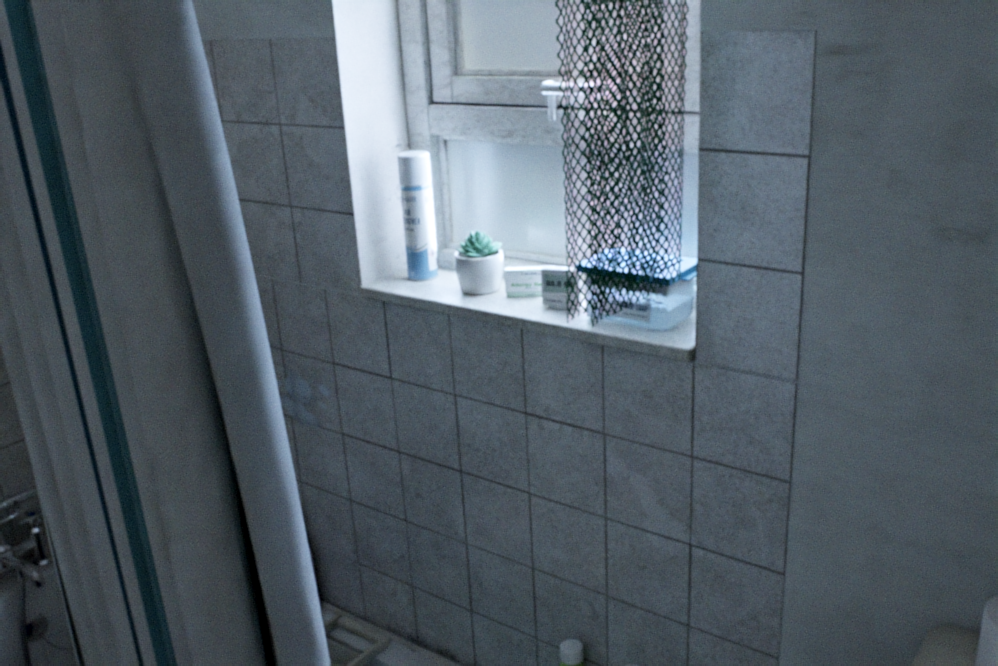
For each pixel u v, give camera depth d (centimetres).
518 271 157.9
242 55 171.3
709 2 117.5
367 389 179.1
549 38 154.6
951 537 120.0
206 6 173.3
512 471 163.0
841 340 120.9
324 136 165.1
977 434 114.1
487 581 175.7
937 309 112.5
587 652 165.7
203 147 61.7
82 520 83.1
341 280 174.0
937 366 114.6
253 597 77.4
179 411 69.1
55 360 75.7
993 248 106.7
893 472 122.1
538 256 167.4
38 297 74.1
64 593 96.6
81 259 68.5
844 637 134.0
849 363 121.2
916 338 115.1
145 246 65.2
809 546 132.9
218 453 71.4
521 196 167.0
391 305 168.2
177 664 79.6
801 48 112.4
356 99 162.4
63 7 61.0
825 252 118.6
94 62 61.6
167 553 75.9
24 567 214.4
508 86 158.9
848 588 131.2
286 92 167.4
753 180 121.2
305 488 201.2
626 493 149.5
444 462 172.6
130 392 71.3
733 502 138.1
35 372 78.3
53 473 84.0
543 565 165.6
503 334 154.5
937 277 111.4
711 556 143.4
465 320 158.6
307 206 173.3
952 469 117.3
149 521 74.9
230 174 64.0
